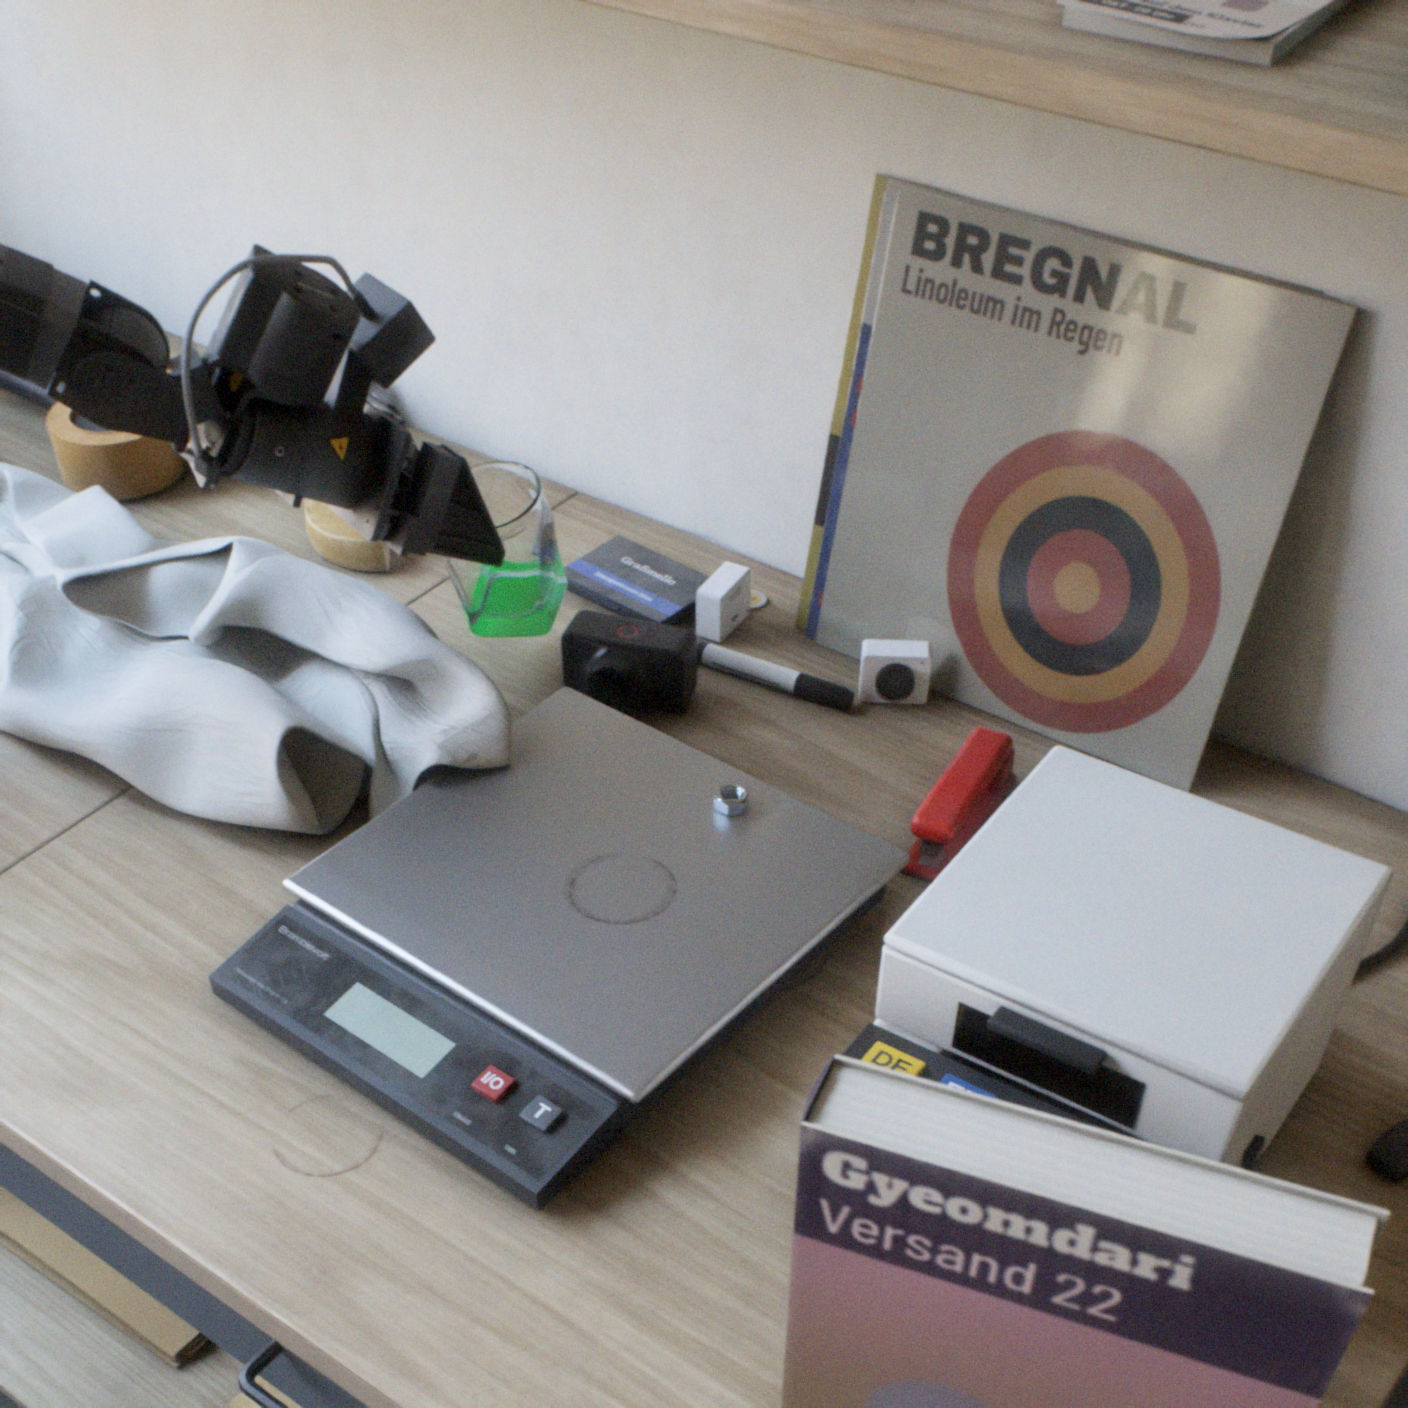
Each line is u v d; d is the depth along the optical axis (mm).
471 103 1352
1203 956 896
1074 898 928
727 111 1219
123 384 1067
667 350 1379
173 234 1663
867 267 1207
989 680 1283
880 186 1176
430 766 1185
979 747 1195
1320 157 777
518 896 1113
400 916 1104
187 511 1517
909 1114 673
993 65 842
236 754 1196
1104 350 1127
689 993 1052
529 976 1065
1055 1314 688
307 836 1228
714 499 1442
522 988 1059
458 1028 1056
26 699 1282
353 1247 992
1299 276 1048
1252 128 787
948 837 1146
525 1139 1006
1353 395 1070
